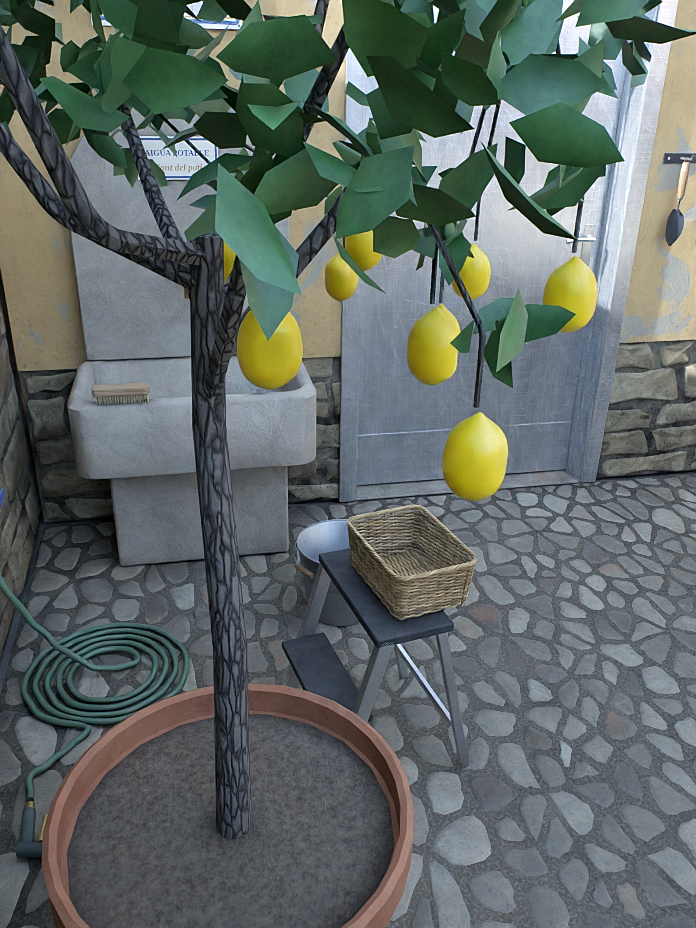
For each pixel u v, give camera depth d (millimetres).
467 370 3290
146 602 2667
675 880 1771
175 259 911
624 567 2909
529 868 1789
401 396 3282
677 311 3243
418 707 2238
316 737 1573
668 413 3459
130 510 2745
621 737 2152
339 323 2982
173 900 1255
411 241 716
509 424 3441
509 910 1699
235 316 897
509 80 597
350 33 446
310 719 1612
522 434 3474
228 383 2941
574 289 864
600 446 3435
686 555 2991
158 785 1457
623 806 1950
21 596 2706
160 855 1326
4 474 2592
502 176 519
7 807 1916
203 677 2334
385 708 2239
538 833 1875
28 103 707
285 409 2566
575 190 637
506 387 3360
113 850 1335
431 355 838
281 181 555
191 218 2667
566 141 528
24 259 2671
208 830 1369
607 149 524
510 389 3368
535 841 1856
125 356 2823
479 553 2971
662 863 1807
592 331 3294
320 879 1293
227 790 1304
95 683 2304
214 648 1187
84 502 3091
